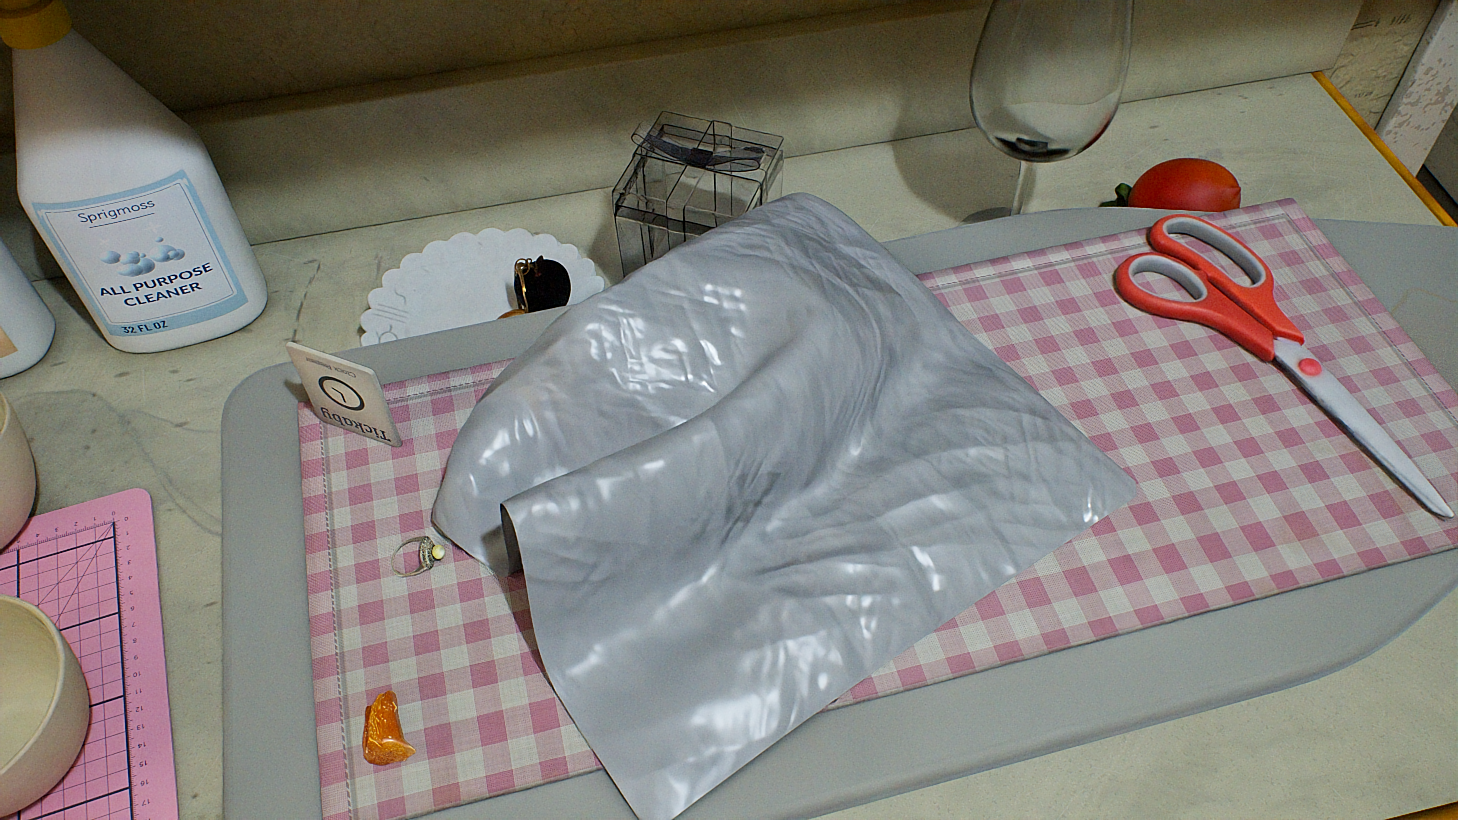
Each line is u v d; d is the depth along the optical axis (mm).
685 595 532
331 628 527
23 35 586
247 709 507
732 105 801
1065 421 586
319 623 529
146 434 706
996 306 639
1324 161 837
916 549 528
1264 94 884
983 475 554
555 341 550
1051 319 633
